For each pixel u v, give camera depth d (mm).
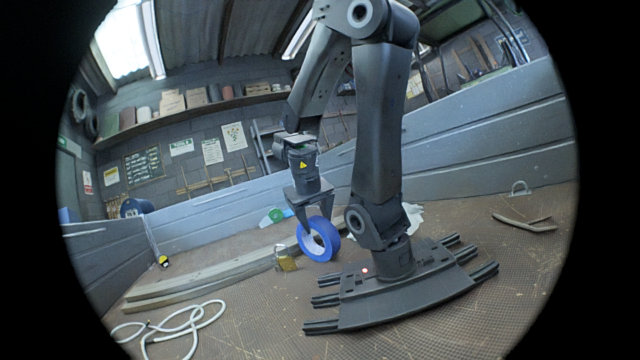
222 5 1853
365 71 200
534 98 247
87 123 1373
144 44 1357
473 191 492
